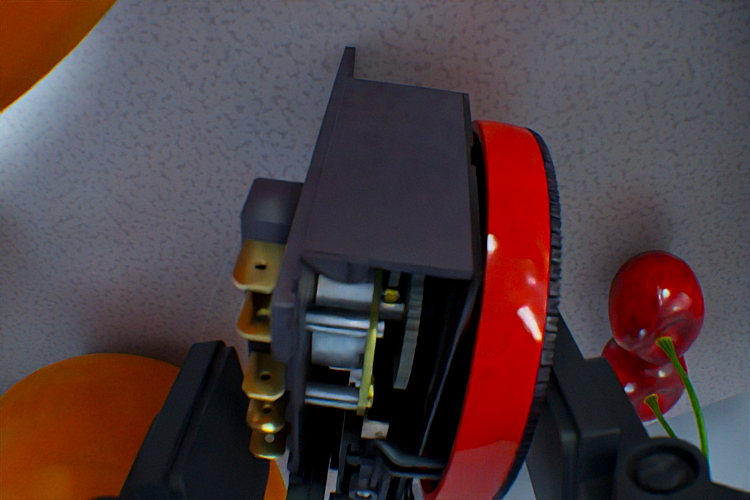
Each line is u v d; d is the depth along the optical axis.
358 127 0.095
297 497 0.112
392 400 0.137
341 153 0.089
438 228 0.078
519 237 0.082
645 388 0.146
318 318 0.089
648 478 0.067
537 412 0.081
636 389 0.148
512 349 0.079
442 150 0.092
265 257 0.080
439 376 0.090
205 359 0.103
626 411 0.085
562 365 0.086
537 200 0.085
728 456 0.196
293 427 0.097
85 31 0.061
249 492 0.104
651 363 0.140
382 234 0.077
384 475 0.103
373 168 0.087
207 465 0.087
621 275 0.142
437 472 0.101
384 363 0.144
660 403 0.153
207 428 0.090
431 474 0.101
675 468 0.067
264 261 0.080
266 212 0.081
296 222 0.077
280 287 0.068
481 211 0.121
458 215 0.081
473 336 0.110
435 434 0.128
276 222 0.080
